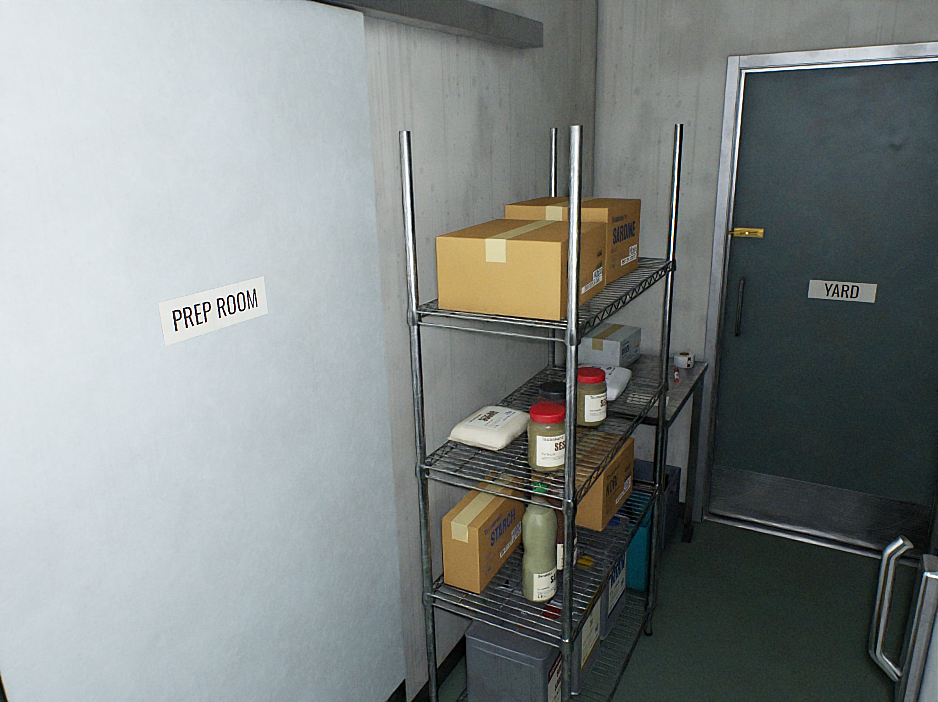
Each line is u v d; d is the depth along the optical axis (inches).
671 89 111.59
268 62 50.97
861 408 113.99
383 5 60.70
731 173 110.91
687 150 112.96
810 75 104.67
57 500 40.92
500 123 88.52
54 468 40.52
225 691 55.00
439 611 90.23
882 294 108.03
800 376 117.21
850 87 102.66
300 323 57.41
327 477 63.04
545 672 71.52
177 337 46.90
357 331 64.30
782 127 108.35
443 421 84.96
